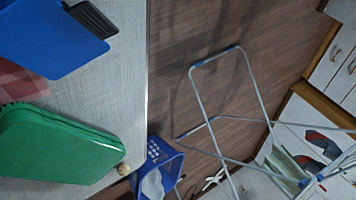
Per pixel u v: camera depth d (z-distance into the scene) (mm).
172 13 1452
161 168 2438
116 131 430
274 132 3795
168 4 1398
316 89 3313
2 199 380
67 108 339
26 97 294
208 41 1795
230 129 3119
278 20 2145
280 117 3599
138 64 360
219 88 2315
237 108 2833
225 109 2674
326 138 1648
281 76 2953
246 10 1819
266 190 4156
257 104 3094
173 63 1731
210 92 2269
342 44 2793
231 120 2956
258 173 4306
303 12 2296
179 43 1640
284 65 2802
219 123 2817
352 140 2947
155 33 1473
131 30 317
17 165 312
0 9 221
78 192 483
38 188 410
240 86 2529
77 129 345
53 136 315
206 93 2240
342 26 2727
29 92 292
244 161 4394
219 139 3124
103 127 404
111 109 388
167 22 1473
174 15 1470
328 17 2650
